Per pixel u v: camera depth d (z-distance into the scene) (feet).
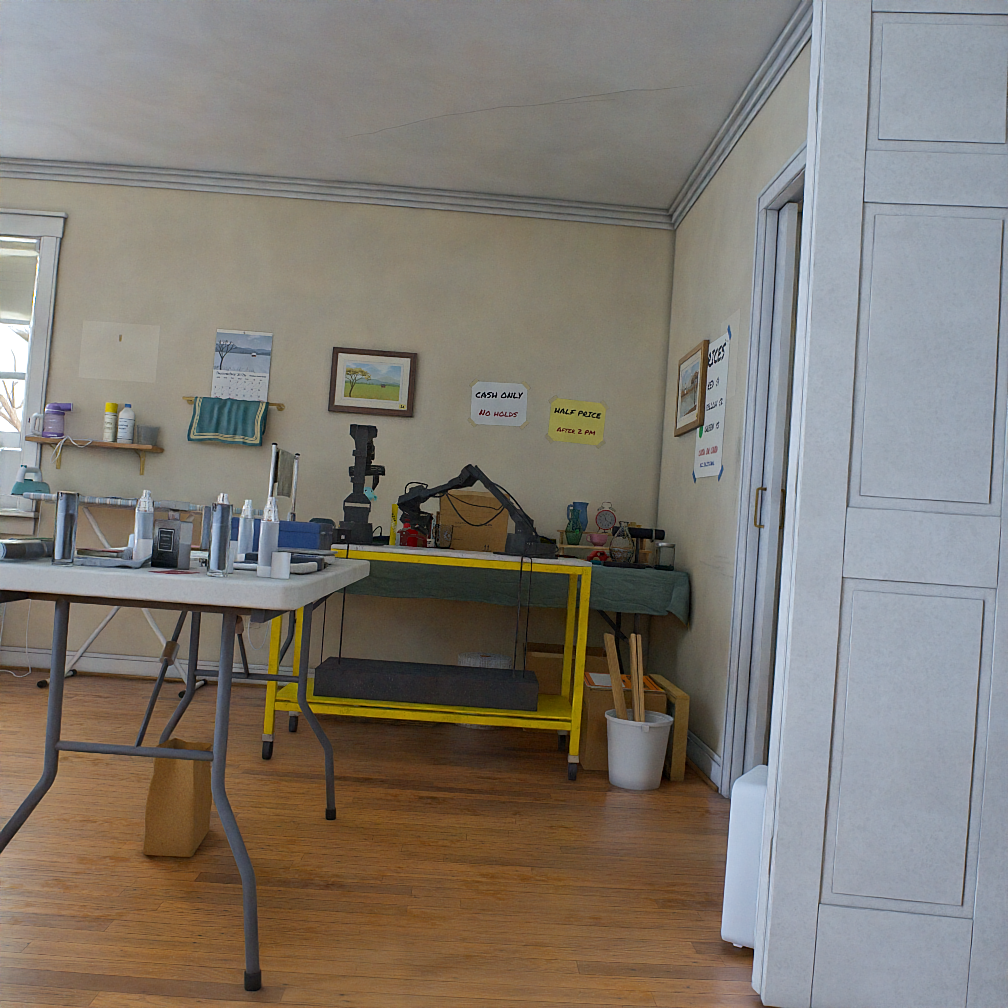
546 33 10.038
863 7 5.560
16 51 11.150
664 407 15.230
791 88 9.754
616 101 11.510
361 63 10.992
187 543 5.509
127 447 14.323
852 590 5.466
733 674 10.250
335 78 11.415
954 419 5.411
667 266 15.302
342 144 13.442
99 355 14.885
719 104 11.373
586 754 11.074
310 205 15.082
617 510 15.175
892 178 5.503
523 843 8.235
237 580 4.999
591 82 11.069
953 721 5.352
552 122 12.242
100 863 6.995
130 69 11.482
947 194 5.457
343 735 11.927
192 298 14.968
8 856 6.964
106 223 14.938
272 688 10.433
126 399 14.888
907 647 5.403
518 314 15.181
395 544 12.884
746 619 10.222
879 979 5.352
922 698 5.381
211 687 14.506
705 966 6.017
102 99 12.394
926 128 5.489
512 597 12.486
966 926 5.297
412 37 10.317
